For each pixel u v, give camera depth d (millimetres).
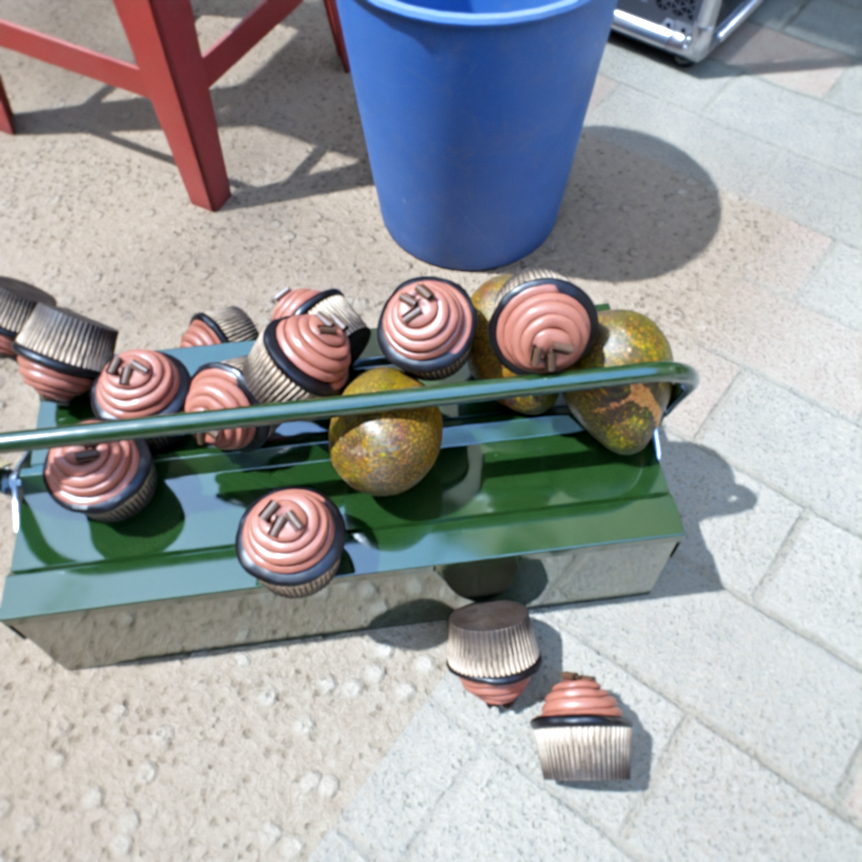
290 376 497
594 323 490
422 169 701
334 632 598
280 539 468
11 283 729
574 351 481
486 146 666
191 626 555
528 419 574
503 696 547
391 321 509
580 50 623
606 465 564
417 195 732
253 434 533
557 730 511
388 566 520
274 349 500
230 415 472
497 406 596
